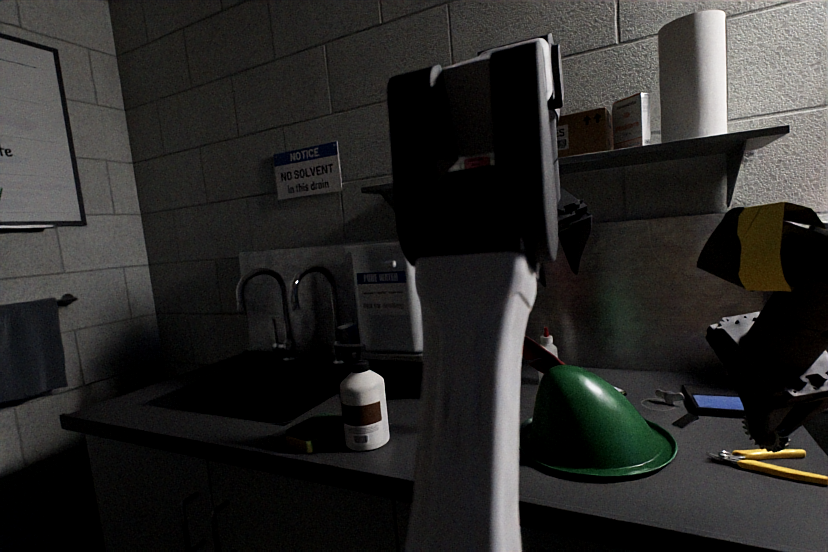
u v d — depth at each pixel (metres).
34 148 1.470
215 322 1.689
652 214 1.004
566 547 0.601
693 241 0.965
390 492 0.668
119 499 1.080
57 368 1.455
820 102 0.854
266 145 1.462
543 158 0.234
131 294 1.754
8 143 1.409
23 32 1.463
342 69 1.299
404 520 0.714
